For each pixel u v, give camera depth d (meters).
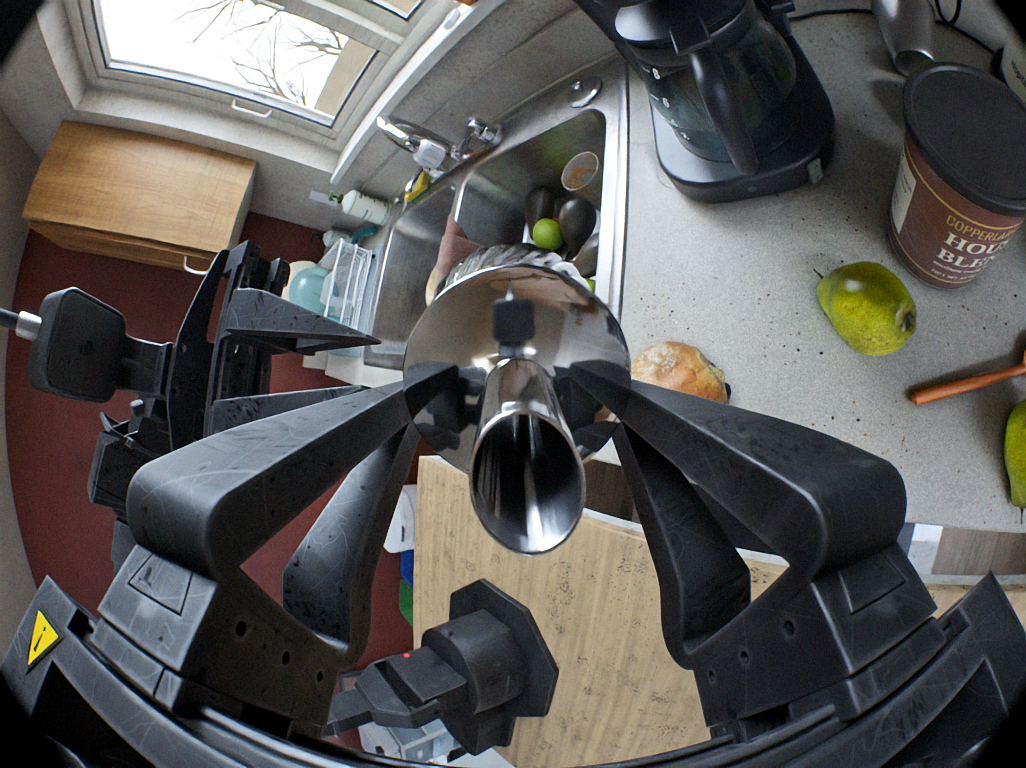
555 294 0.065
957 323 0.126
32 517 0.379
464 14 0.358
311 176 0.884
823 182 0.211
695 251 0.307
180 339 0.124
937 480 0.128
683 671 0.210
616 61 0.393
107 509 0.690
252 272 0.160
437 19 0.431
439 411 0.070
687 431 0.054
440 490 0.498
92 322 0.080
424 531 0.521
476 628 0.342
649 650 0.238
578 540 0.316
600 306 0.067
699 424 0.052
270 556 1.215
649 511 0.069
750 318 0.263
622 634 0.261
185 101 0.496
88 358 0.079
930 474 0.134
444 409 0.069
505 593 0.373
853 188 0.190
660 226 0.337
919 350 0.152
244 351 0.165
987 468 0.094
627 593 0.268
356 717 0.212
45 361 0.053
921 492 0.137
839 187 0.200
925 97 0.063
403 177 0.874
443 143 0.612
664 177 0.336
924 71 0.056
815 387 0.217
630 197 0.368
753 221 0.264
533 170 0.615
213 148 0.650
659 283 0.334
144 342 0.115
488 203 0.702
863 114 0.169
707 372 0.254
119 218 0.486
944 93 0.052
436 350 0.066
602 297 0.381
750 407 0.256
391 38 0.478
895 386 0.166
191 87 0.461
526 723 0.311
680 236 0.320
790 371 0.234
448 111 0.596
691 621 0.051
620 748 0.220
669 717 0.202
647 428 0.070
